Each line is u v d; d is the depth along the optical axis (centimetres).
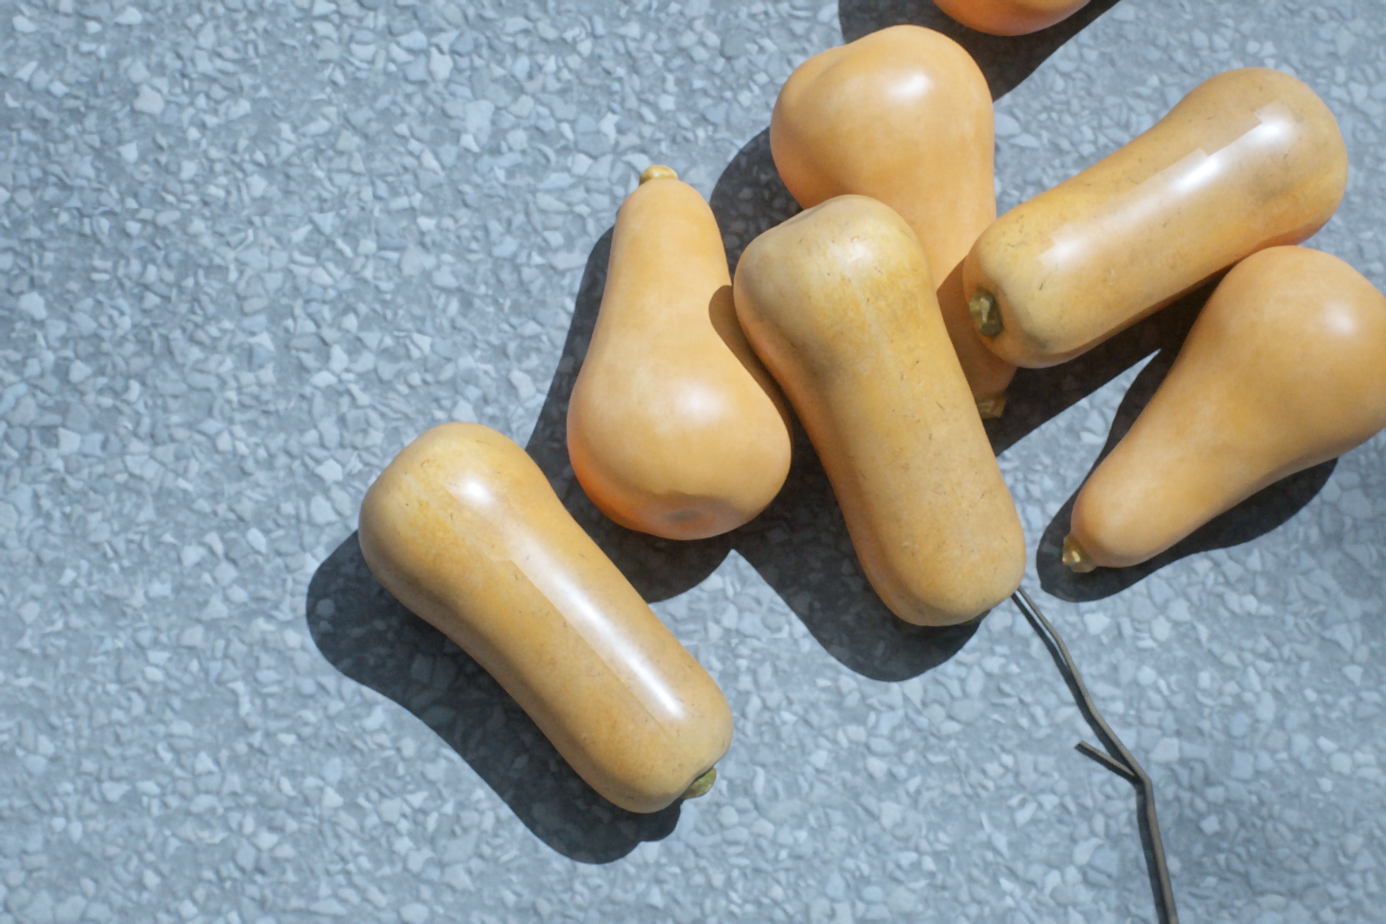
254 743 100.5
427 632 101.5
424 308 104.0
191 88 105.7
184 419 103.0
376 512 97.4
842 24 106.6
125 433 102.9
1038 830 100.2
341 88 105.8
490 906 99.4
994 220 101.7
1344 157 101.1
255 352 103.6
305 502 102.4
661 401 96.4
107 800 100.0
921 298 97.0
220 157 105.2
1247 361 97.8
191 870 99.5
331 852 99.7
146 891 99.4
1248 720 101.2
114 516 102.2
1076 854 100.1
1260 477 99.3
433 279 104.3
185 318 103.8
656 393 96.5
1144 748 100.9
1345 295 97.6
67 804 100.0
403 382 103.4
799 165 100.7
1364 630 101.9
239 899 99.3
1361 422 98.2
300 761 100.4
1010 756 100.8
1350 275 98.3
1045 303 97.0
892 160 99.3
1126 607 102.0
